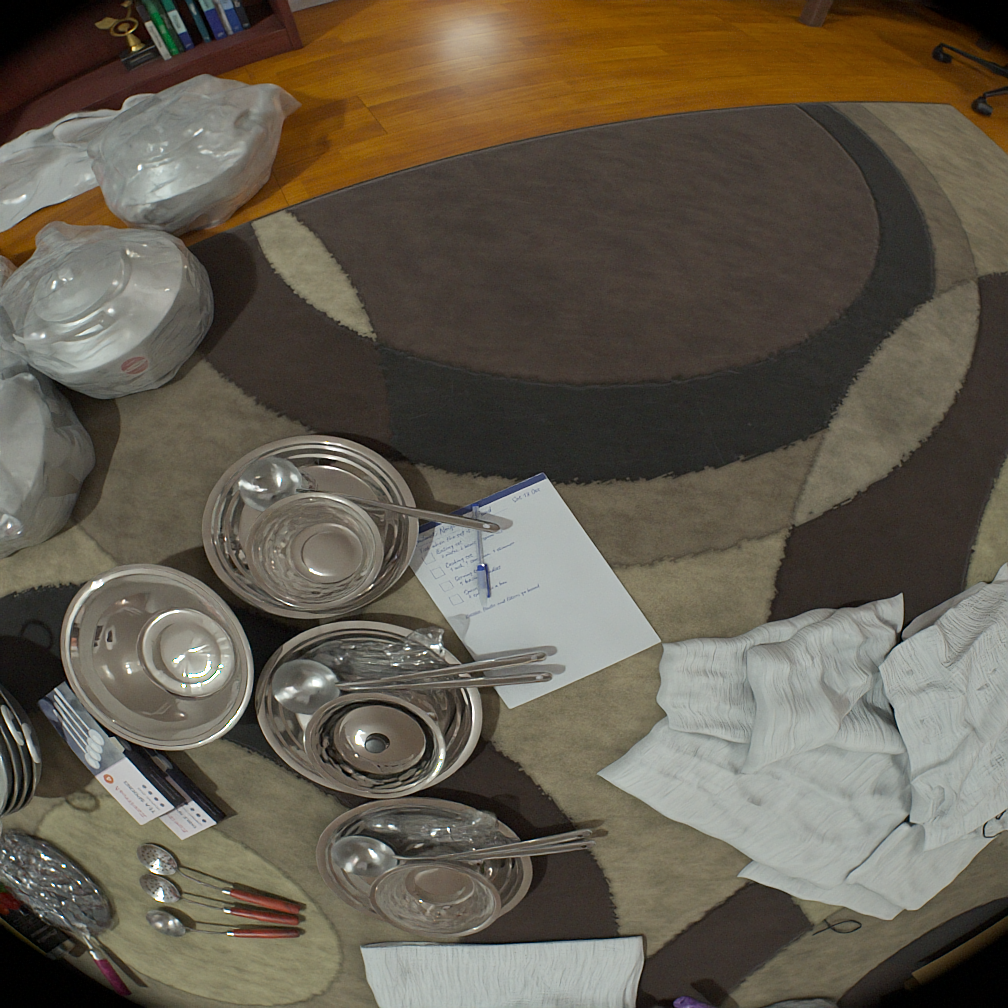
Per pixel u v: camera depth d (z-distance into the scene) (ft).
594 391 2.899
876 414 2.883
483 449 2.842
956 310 3.032
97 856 2.362
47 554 2.734
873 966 2.154
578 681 2.627
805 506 2.785
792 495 2.796
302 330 2.974
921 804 2.173
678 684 2.548
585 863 2.428
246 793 2.496
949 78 3.736
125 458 2.840
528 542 2.744
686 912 2.345
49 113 3.192
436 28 3.639
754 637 2.593
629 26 3.660
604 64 3.500
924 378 2.930
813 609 2.683
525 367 2.924
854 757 2.395
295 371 2.927
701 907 2.350
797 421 2.872
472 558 2.730
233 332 2.978
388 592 2.709
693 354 2.942
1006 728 2.139
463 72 3.468
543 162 3.212
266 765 2.531
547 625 2.669
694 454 2.837
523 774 2.535
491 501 2.782
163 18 2.759
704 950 2.274
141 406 2.898
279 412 2.883
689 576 2.721
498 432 2.858
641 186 3.174
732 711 2.440
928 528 2.759
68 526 2.766
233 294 3.028
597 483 2.809
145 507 2.788
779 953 2.242
